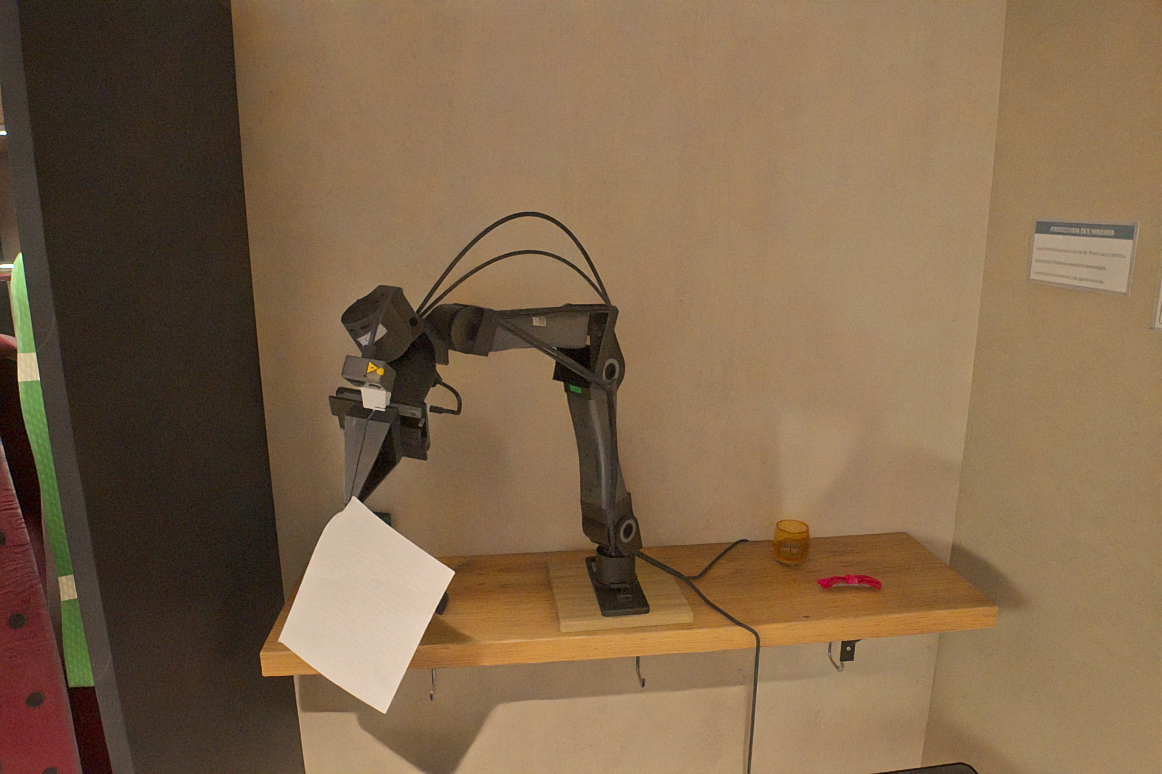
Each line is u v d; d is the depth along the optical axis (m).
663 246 1.324
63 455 0.706
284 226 1.251
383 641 0.805
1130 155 1.043
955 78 1.311
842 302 1.381
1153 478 1.023
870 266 1.371
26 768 0.988
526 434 1.374
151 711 0.836
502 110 1.247
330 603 0.816
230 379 1.145
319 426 1.332
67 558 0.990
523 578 1.322
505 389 1.352
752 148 1.302
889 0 1.270
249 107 1.204
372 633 0.807
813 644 1.536
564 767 1.540
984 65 1.311
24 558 0.959
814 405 1.419
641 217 1.309
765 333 1.378
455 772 1.517
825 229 1.347
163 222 0.915
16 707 0.969
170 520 0.914
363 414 0.811
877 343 1.405
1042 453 1.250
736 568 1.353
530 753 1.524
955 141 1.336
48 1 0.662
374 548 0.785
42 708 0.995
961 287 1.398
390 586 0.789
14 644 0.958
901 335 1.407
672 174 1.298
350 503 0.785
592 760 1.543
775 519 1.463
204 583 1.013
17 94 0.633
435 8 1.201
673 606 1.193
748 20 1.254
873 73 1.295
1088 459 1.146
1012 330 1.319
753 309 1.366
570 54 1.238
